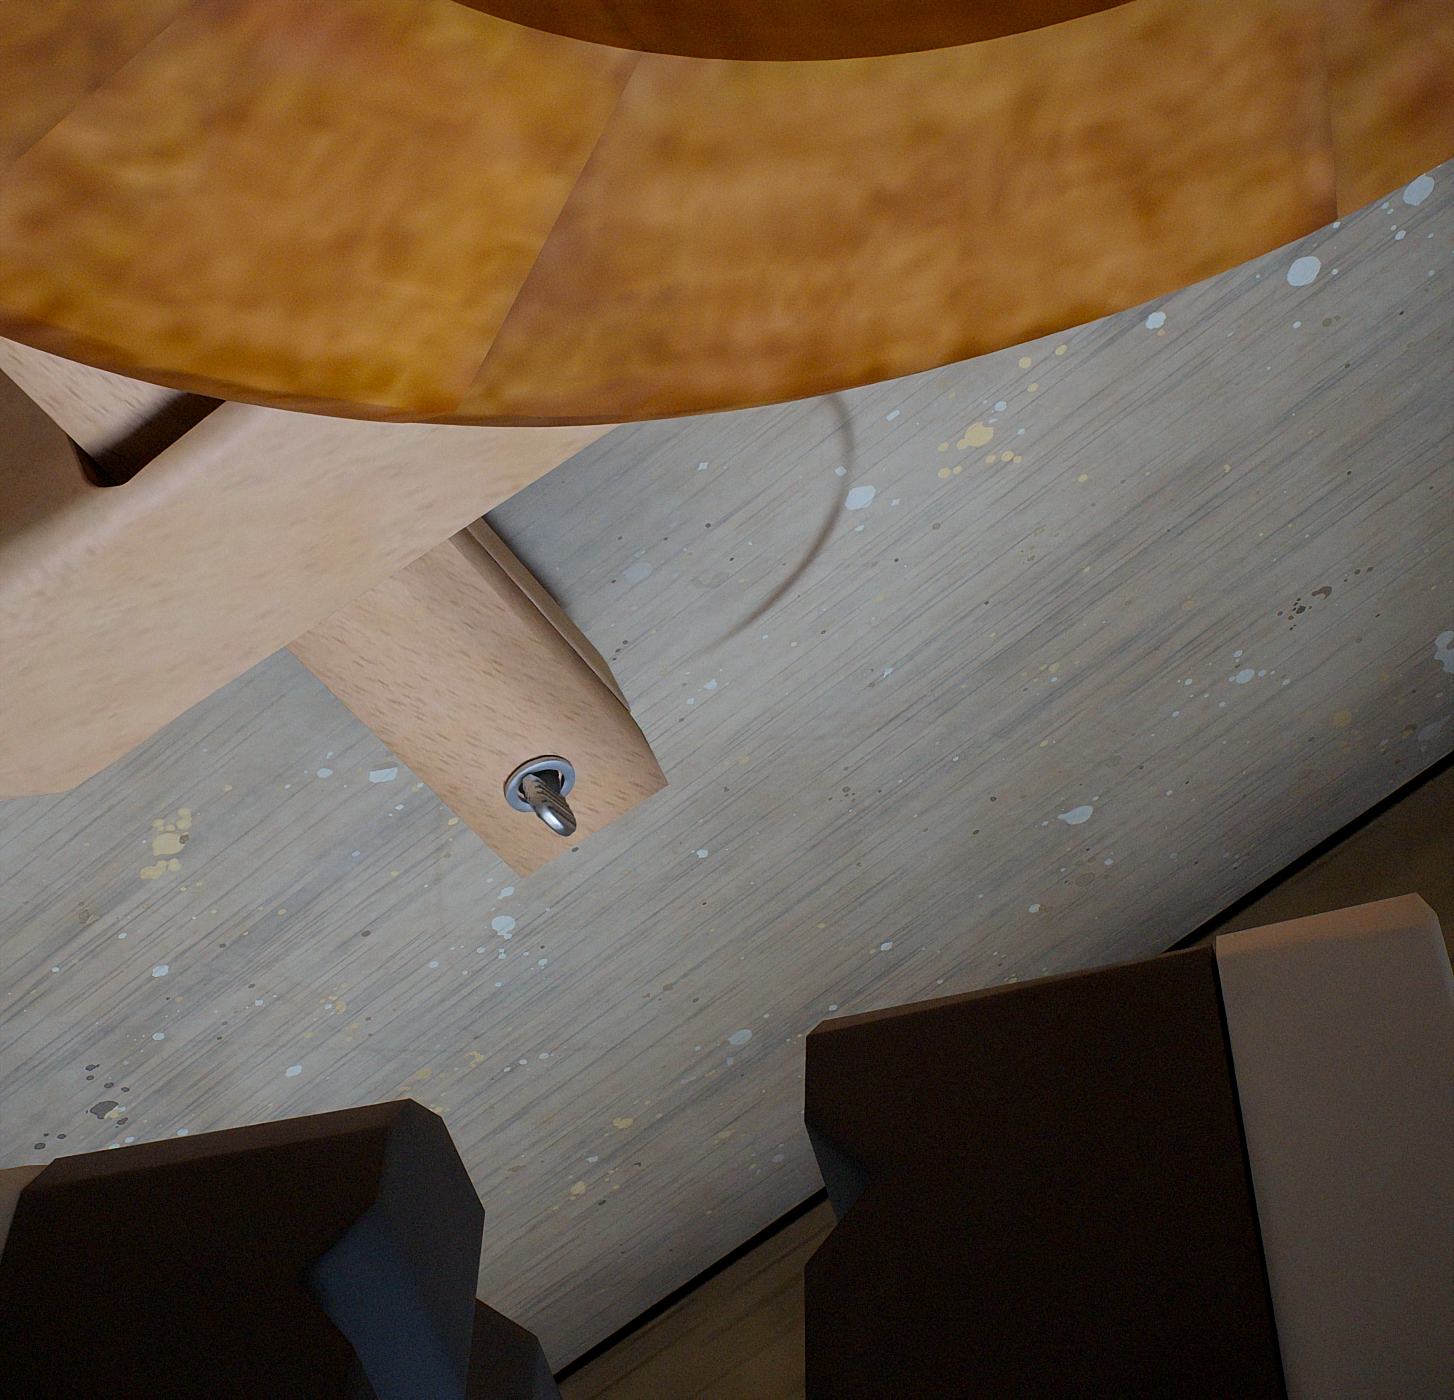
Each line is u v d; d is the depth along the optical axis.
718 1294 0.584
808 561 0.435
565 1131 0.527
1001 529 0.448
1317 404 0.455
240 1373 0.070
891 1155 0.070
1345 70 0.169
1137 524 0.460
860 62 0.155
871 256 0.166
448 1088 0.503
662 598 0.430
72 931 0.435
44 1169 0.079
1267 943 0.072
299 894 0.449
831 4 0.157
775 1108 0.549
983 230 0.168
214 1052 0.470
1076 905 0.536
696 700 0.451
